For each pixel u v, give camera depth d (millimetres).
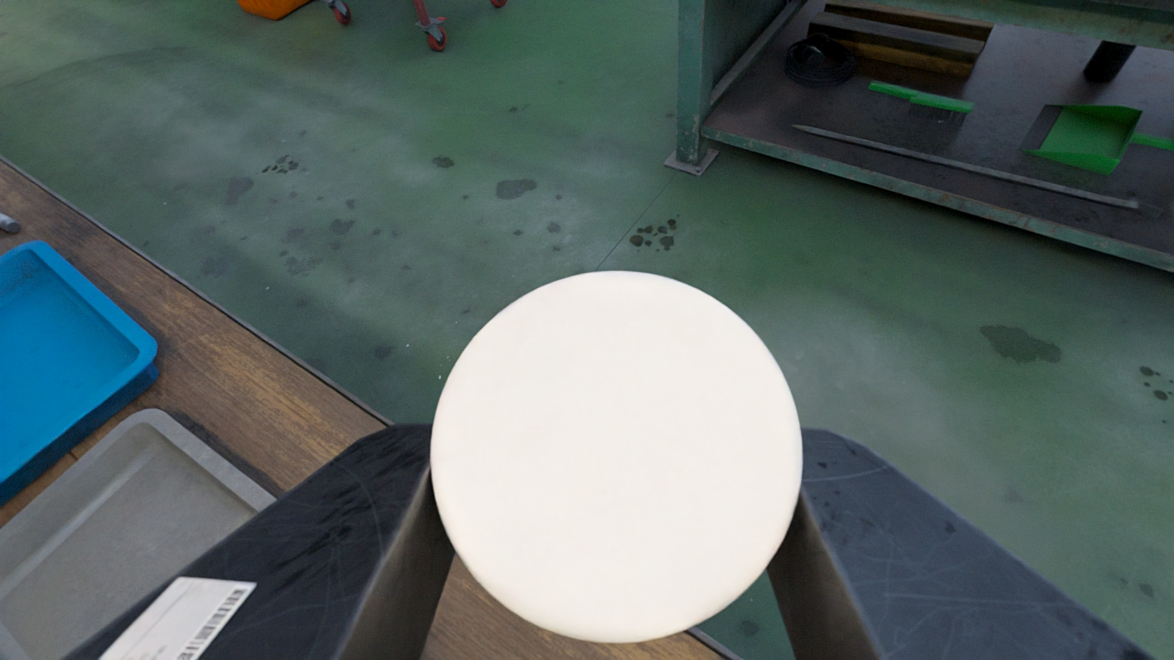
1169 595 1063
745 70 1962
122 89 2728
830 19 1896
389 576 76
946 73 1775
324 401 506
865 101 1751
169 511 458
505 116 2221
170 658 62
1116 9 1054
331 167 2161
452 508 89
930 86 1756
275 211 2046
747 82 1881
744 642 1100
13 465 462
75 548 449
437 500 91
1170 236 1330
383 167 2122
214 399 522
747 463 87
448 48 2587
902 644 62
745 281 1611
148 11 3242
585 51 2432
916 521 80
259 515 83
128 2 3356
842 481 88
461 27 2689
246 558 75
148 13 3226
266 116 2431
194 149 2347
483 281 1729
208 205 2113
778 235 1696
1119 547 1119
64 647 406
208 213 2085
